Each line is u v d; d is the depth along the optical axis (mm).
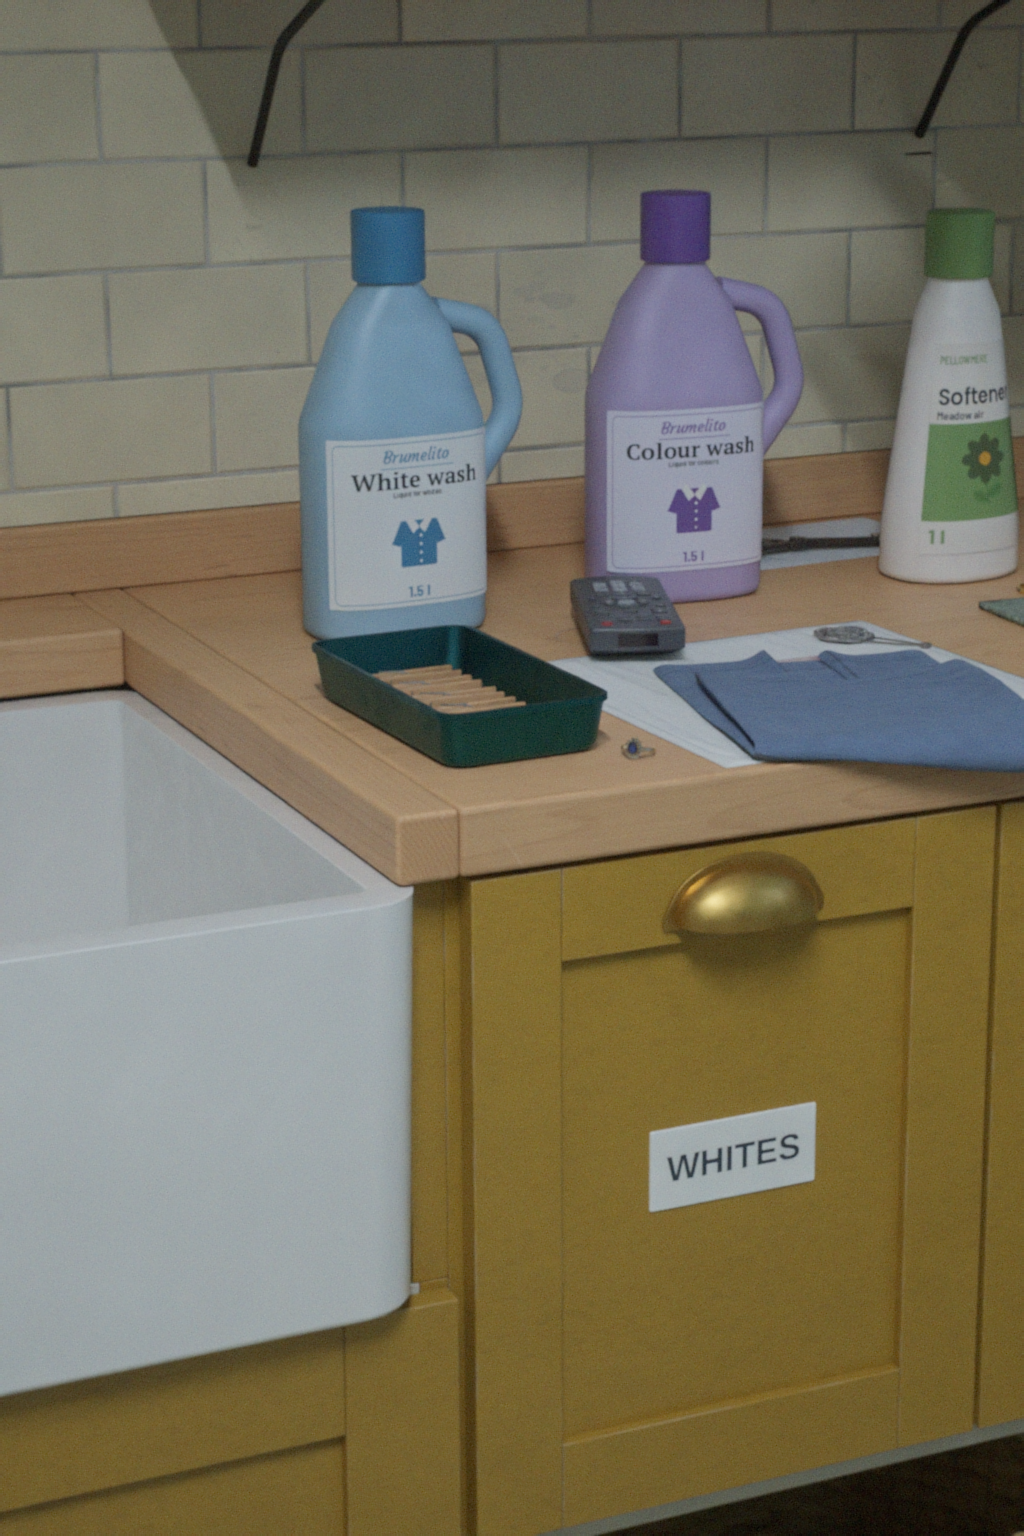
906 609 2090
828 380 2378
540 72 2215
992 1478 2192
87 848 2047
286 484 2212
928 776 1756
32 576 2141
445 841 1636
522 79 2210
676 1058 1748
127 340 2136
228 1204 1616
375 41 2157
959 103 2365
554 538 2304
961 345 2131
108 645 2049
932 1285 1856
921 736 1735
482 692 1831
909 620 2058
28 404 2118
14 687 2029
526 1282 1734
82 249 2107
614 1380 1786
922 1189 1835
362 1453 1716
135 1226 1596
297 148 2153
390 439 1965
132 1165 1586
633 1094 1742
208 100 2118
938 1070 1818
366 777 1696
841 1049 1794
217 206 2139
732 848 1719
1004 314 2430
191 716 1935
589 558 2121
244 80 2125
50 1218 1575
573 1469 1780
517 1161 1711
